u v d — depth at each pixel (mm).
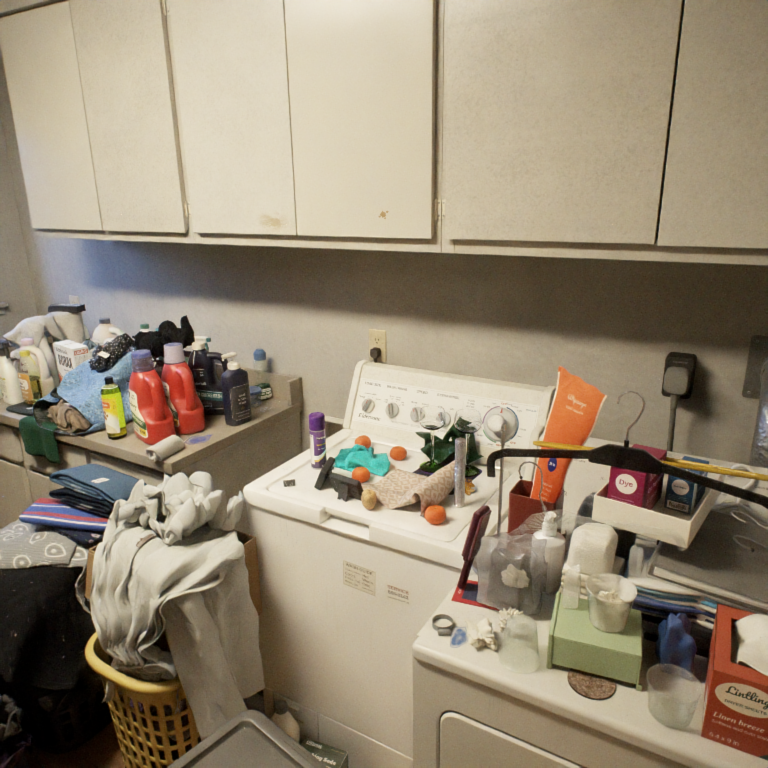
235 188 1897
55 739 1915
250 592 1719
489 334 1956
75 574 1782
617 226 1376
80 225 2321
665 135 1283
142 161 2068
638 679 978
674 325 1676
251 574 1712
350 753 1782
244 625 1624
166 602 1478
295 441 2455
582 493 1528
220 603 1529
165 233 2133
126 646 1481
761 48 1166
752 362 1602
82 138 2187
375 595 1562
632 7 1252
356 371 2121
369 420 2074
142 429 2006
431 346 2074
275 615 1787
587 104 1341
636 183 1334
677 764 900
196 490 1704
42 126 2279
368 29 1546
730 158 1236
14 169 2975
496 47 1404
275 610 1781
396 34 1514
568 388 1265
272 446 2333
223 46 1780
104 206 2224
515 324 1904
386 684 1629
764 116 1191
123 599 1502
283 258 2292
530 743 1035
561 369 1266
